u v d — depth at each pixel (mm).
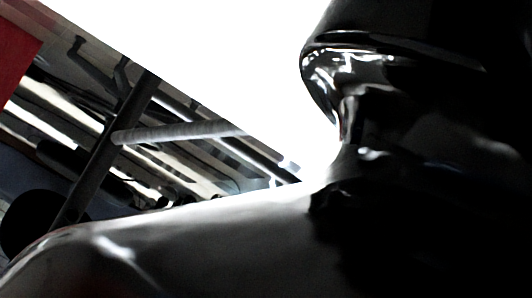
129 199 5861
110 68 6338
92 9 359
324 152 368
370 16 179
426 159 176
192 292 148
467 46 165
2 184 7065
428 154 176
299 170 6153
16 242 6107
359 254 158
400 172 177
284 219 168
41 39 6619
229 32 304
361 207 171
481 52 166
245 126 394
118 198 5813
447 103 173
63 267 162
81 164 5748
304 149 379
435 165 174
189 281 150
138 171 9383
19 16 6363
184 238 163
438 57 167
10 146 7098
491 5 175
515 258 162
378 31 176
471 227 166
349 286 151
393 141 181
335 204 172
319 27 192
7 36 6614
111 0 337
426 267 157
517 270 160
